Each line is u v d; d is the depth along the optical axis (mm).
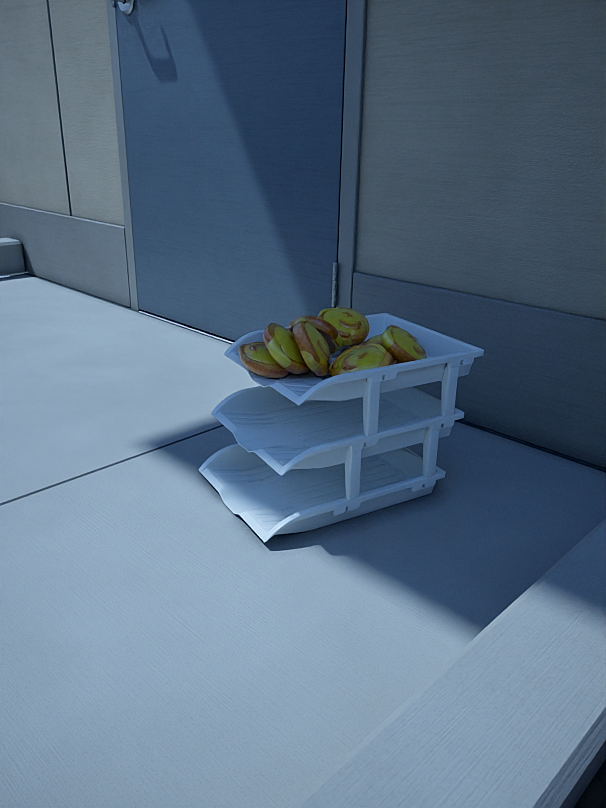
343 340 1271
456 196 1458
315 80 1633
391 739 572
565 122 1259
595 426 1357
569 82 1236
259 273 1958
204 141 1980
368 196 1625
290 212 1806
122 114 2238
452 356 1147
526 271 1389
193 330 2263
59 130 2579
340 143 1629
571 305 1340
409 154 1514
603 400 1332
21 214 2976
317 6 1573
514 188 1361
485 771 544
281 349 1126
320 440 1198
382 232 1623
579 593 759
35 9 2477
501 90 1329
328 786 530
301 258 1822
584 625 709
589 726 588
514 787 532
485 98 1356
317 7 1574
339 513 1136
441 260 1526
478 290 1479
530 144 1316
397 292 1622
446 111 1423
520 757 557
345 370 1123
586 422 1369
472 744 568
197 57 1908
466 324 1509
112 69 2213
